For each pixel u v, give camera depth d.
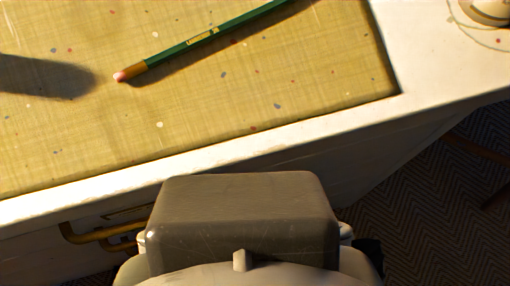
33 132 0.392
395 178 1.303
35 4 0.392
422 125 0.582
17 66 0.392
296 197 0.113
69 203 0.393
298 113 0.387
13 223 0.395
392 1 0.386
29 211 0.393
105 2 0.390
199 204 0.111
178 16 0.389
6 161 0.393
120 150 0.391
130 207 0.598
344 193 1.006
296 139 0.388
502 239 1.297
